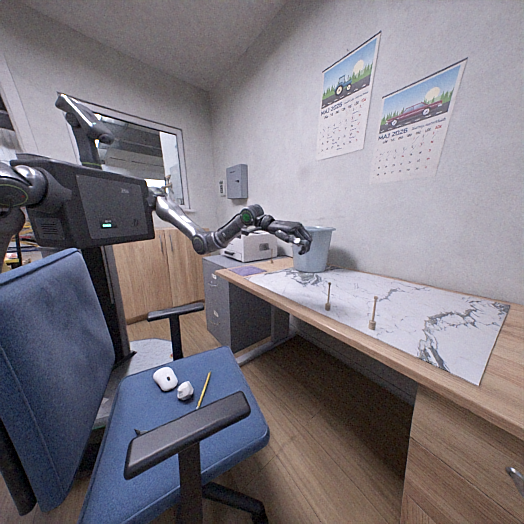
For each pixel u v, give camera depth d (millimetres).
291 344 1743
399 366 515
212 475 545
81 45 1851
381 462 968
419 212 1063
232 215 2503
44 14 1730
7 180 624
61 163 716
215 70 2138
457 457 481
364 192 1251
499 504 448
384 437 1064
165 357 1219
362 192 1260
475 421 446
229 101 2193
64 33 1794
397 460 979
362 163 1239
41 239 793
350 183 1309
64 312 506
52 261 511
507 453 423
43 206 701
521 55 812
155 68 2154
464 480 481
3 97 1699
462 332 650
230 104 2187
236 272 1259
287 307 805
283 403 1218
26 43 1701
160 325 2041
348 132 1275
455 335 633
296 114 1557
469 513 488
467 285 974
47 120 1797
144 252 1985
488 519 466
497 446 430
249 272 1260
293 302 842
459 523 506
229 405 464
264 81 1765
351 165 1290
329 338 1623
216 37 1775
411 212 1088
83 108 824
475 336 633
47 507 412
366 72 1167
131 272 1952
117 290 1126
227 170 2263
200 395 731
